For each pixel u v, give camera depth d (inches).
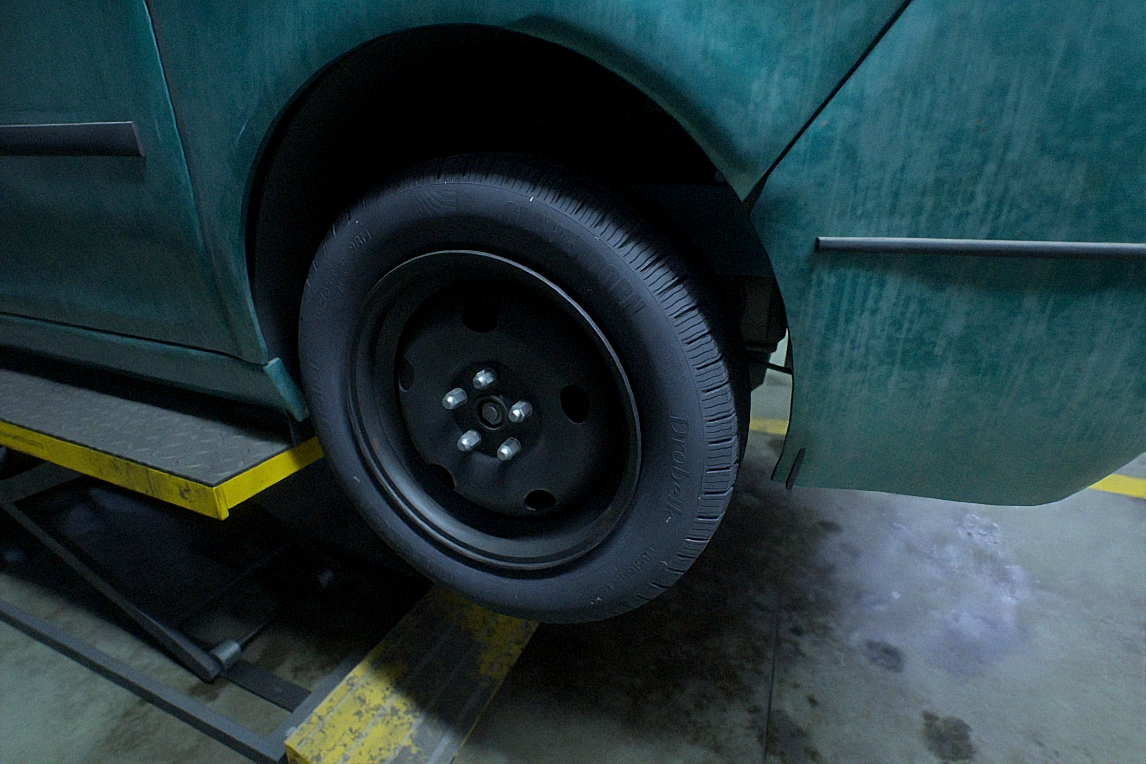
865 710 43.99
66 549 48.14
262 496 72.33
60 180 31.10
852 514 69.41
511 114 29.56
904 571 59.48
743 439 23.06
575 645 49.68
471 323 27.57
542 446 26.15
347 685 41.00
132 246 31.47
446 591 50.66
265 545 62.82
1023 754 40.91
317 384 29.05
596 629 51.45
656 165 29.70
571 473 25.54
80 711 43.62
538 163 21.74
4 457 60.78
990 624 52.62
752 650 49.35
